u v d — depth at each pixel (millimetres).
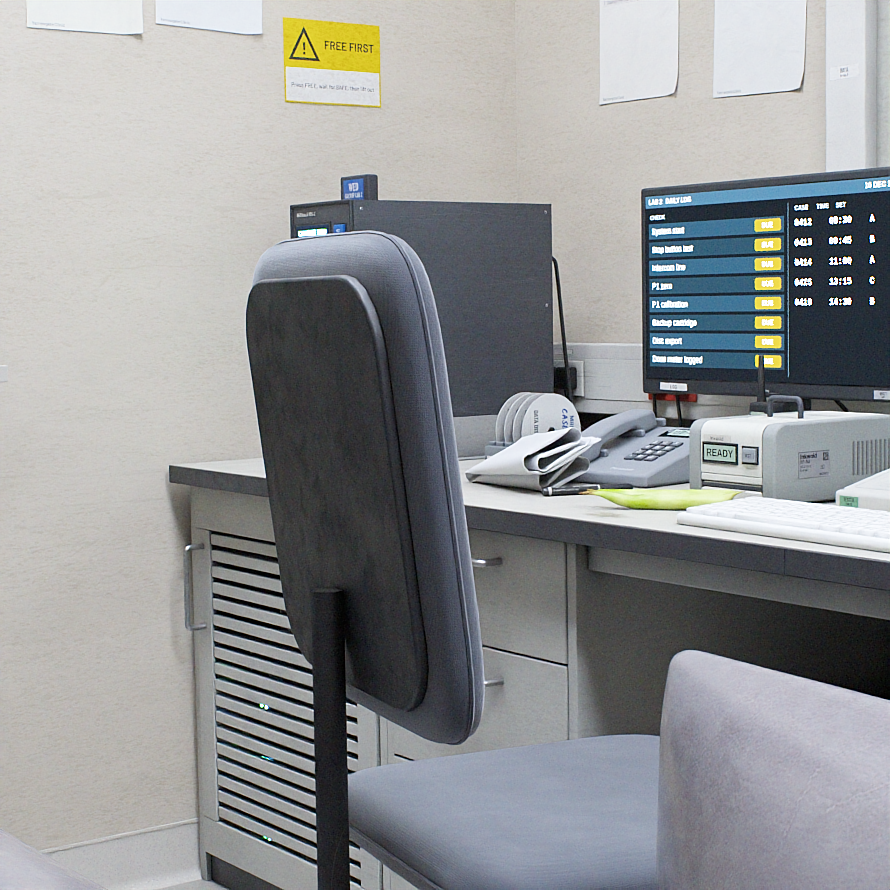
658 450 2689
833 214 2641
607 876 1622
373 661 1684
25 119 2957
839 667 2631
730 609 2491
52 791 3050
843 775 1222
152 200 3101
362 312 1559
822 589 2007
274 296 1763
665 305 2940
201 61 3143
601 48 3344
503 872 1624
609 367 3304
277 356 1786
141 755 3147
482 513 2405
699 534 2087
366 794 1887
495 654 2462
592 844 1679
